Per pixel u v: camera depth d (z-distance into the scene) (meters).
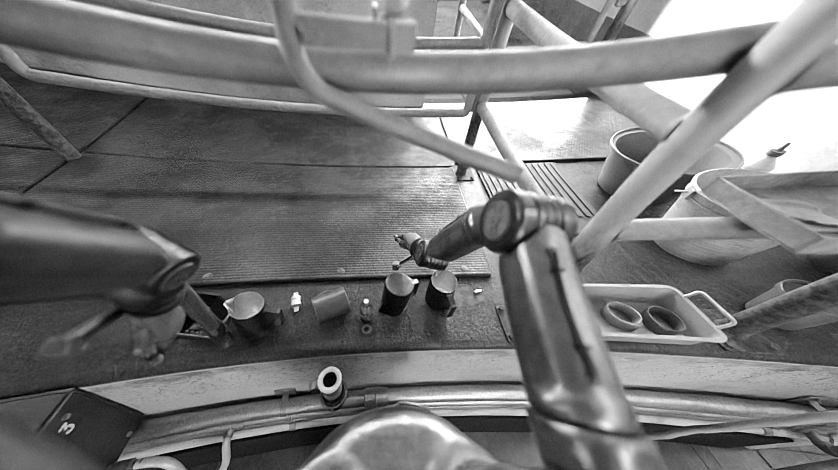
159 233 0.404
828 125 1.268
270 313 0.846
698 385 1.116
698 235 0.612
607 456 0.282
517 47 1.944
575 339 0.320
